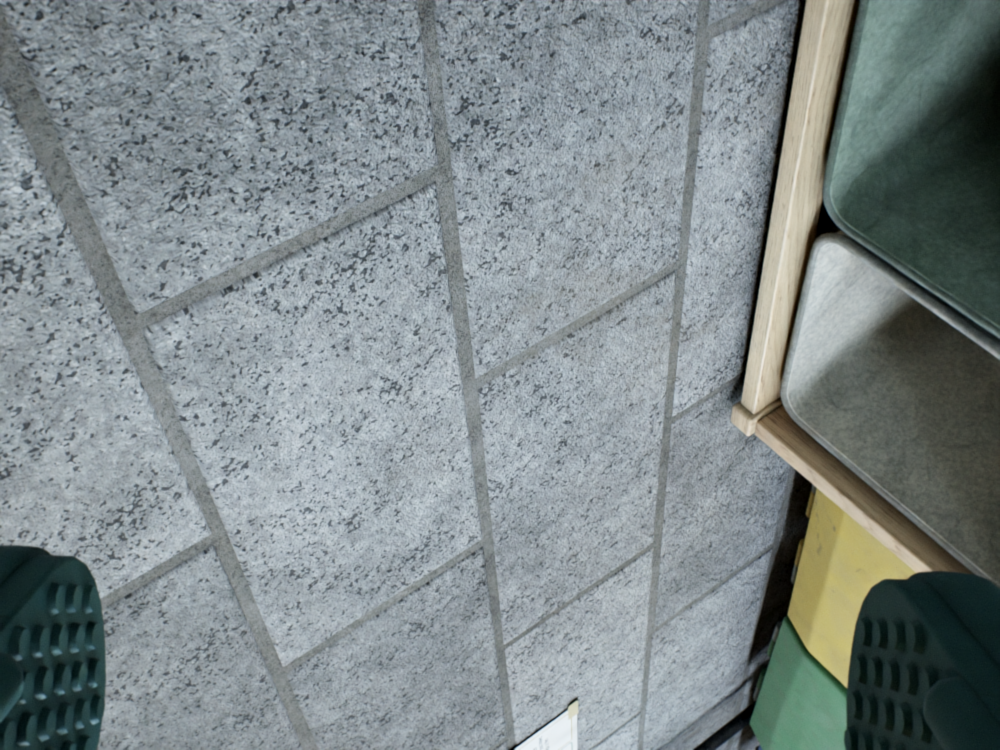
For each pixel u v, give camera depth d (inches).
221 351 29.56
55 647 4.32
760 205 41.00
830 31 34.52
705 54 34.15
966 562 42.45
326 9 25.27
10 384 26.32
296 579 37.78
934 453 45.35
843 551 52.07
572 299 37.53
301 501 35.39
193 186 25.98
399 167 29.37
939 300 37.56
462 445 38.84
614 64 31.94
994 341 36.14
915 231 38.33
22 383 26.50
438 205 31.18
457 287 33.79
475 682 50.98
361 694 45.34
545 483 43.90
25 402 26.88
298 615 39.15
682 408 46.91
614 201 35.70
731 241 41.30
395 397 35.05
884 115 37.68
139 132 24.35
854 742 4.80
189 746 40.12
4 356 25.77
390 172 29.29
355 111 27.44
